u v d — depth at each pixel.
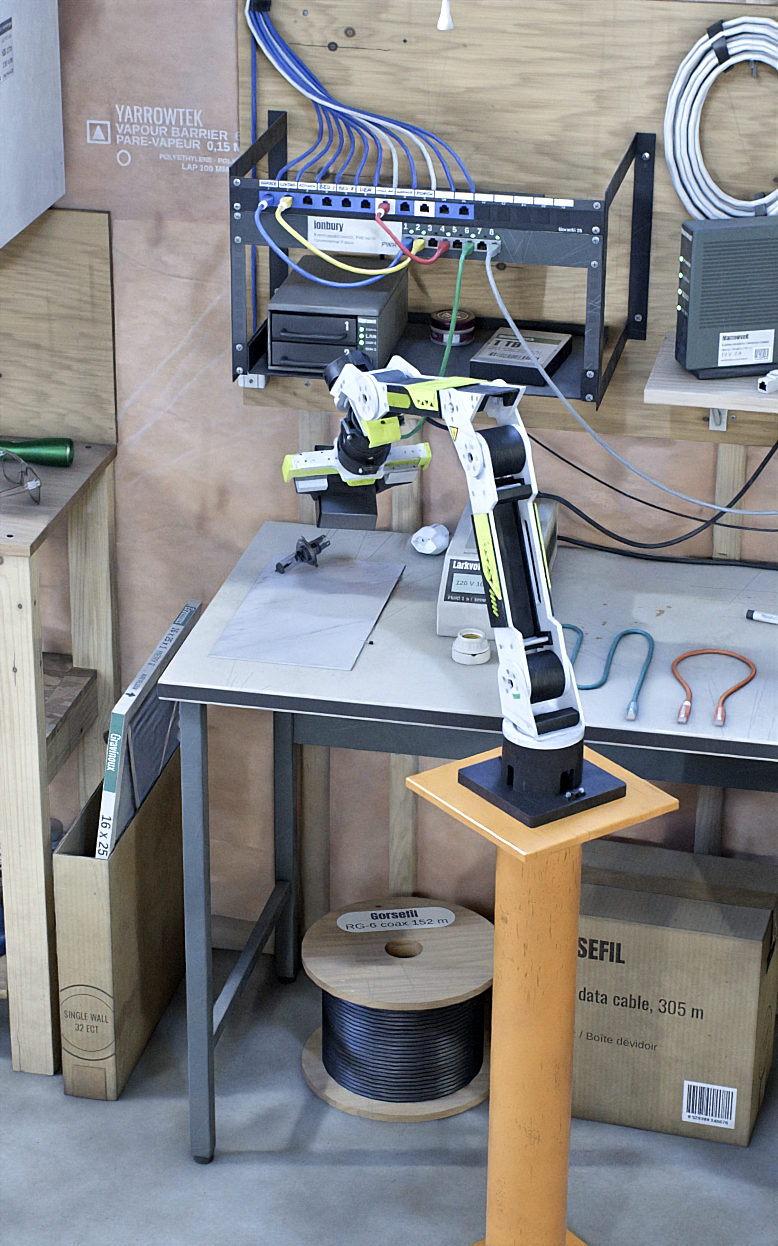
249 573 3.901
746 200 3.754
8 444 4.018
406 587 3.860
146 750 4.014
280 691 3.555
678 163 3.700
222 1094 4.071
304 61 3.806
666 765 4.060
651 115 3.735
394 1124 4.004
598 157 3.773
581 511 3.868
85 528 4.130
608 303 3.854
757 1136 3.983
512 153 3.797
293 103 3.834
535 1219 3.426
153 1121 4.008
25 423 4.122
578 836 3.133
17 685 3.855
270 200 3.557
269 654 3.651
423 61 3.771
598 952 3.897
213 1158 3.926
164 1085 4.092
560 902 3.248
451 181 3.608
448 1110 4.020
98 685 4.234
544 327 3.834
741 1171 3.906
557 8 3.704
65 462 4.004
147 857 4.089
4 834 3.959
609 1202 3.838
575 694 3.184
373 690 3.559
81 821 4.012
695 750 3.460
